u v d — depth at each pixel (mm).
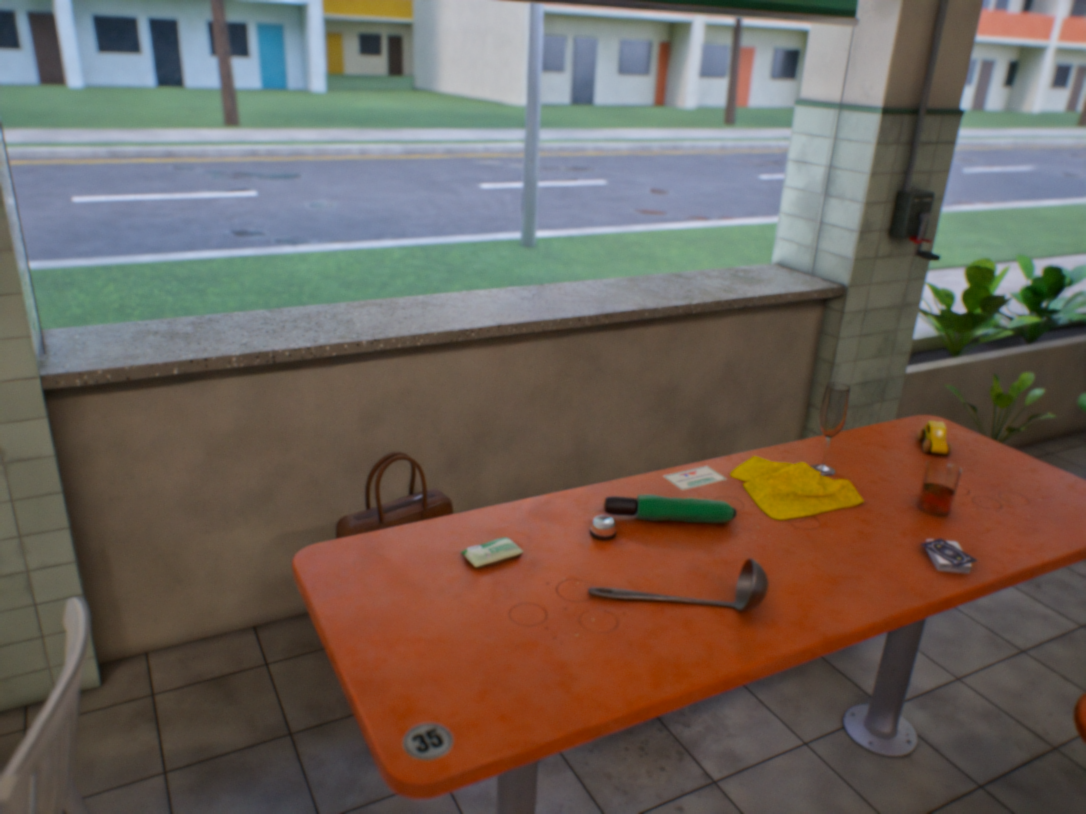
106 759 2105
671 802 2056
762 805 2059
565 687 1313
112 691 2322
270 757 2132
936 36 2842
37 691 2259
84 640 1246
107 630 2390
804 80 3178
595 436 2954
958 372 3652
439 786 1144
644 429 3047
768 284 3109
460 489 2772
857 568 1658
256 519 2477
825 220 3177
